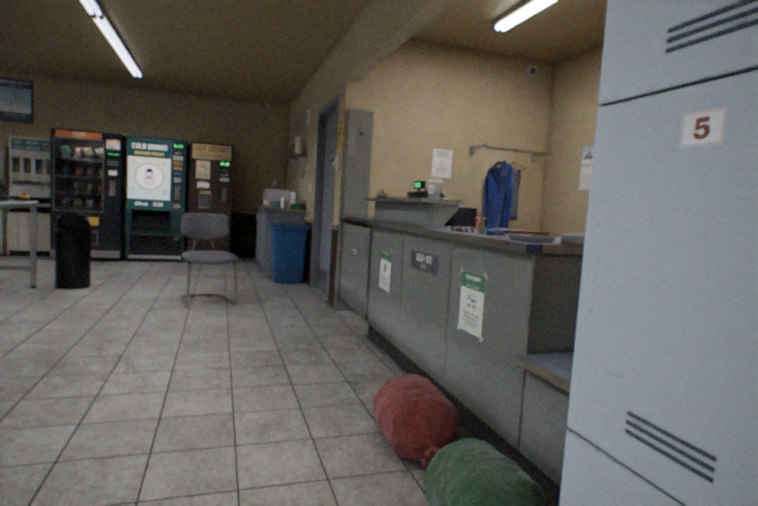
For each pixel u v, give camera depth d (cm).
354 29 436.3
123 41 543.0
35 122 725.6
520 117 521.5
